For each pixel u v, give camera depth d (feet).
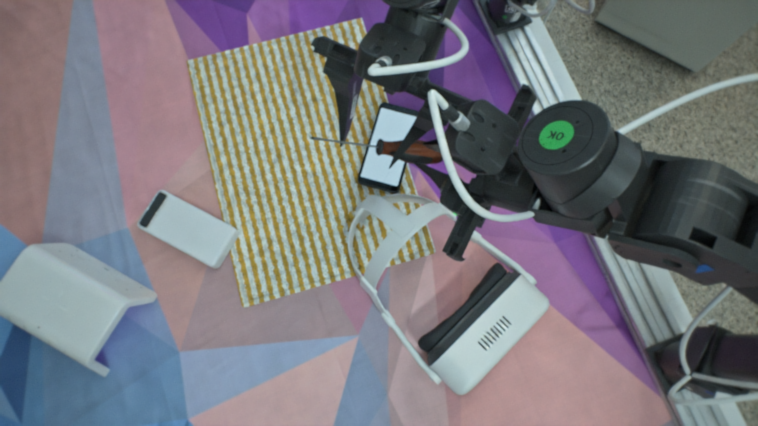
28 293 2.349
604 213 1.276
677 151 5.608
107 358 2.567
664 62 5.853
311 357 2.586
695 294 5.253
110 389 2.534
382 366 2.582
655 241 1.188
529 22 2.912
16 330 2.591
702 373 2.024
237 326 2.614
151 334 2.598
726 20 4.939
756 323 5.197
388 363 2.586
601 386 2.579
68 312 2.333
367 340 2.610
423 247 2.711
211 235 2.611
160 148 2.825
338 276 2.668
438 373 2.341
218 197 2.753
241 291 2.641
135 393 2.532
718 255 1.104
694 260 1.153
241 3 3.040
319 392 2.549
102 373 2.467
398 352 2.599
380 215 2.205
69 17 2.999
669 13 5.193
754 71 5.847
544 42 3.028
